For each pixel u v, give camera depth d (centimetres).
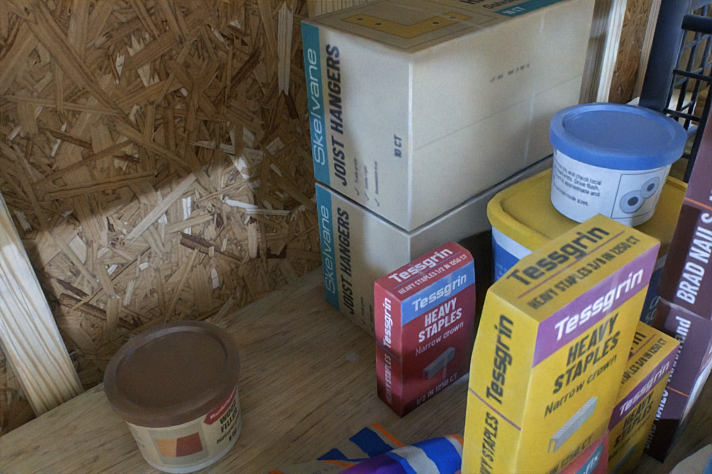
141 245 67.9
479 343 24.0
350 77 41.9
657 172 40.3
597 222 25.7
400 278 42.5
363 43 39.6
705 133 31.6
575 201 42.8
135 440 43.6
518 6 44.1
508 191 47.4
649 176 40.2
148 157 64.1
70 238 62.2
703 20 56.7
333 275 54.9
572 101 51.3
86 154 59.8
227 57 65.4
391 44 38.4
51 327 49.2
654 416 40.0
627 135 41.7
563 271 23.1
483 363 24.3
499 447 25.6
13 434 47.2
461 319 46.1
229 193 72.8
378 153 42.8
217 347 44.5
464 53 39.9
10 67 52.4
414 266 43.5
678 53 60.0
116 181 62.9
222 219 73.7
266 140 73.2
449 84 40.2
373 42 39.0
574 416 26.8
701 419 45.8
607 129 42.5
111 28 56.5
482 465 27.2
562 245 24.5
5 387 64.2
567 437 27.5
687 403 39.8
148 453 43.1
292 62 71.0
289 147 75.9
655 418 41.5
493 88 43.4
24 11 51.4
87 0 54.2
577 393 25.8
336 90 43.6
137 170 63.9
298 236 83.1
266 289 83.3
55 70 54.8
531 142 49.7
